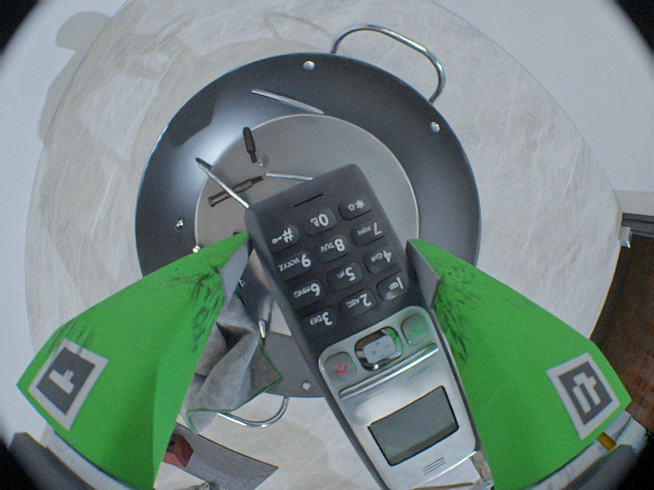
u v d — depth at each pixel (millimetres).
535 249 303
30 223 250
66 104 226
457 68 262
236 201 269
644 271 980
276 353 282
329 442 330
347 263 86
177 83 248
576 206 299
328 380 77
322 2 240
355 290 83
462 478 387
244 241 94
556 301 321
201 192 265
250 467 332
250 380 243
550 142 281
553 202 295
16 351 207
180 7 222
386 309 82
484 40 254
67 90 220
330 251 84
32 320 276
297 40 250
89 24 162
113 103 241
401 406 75
